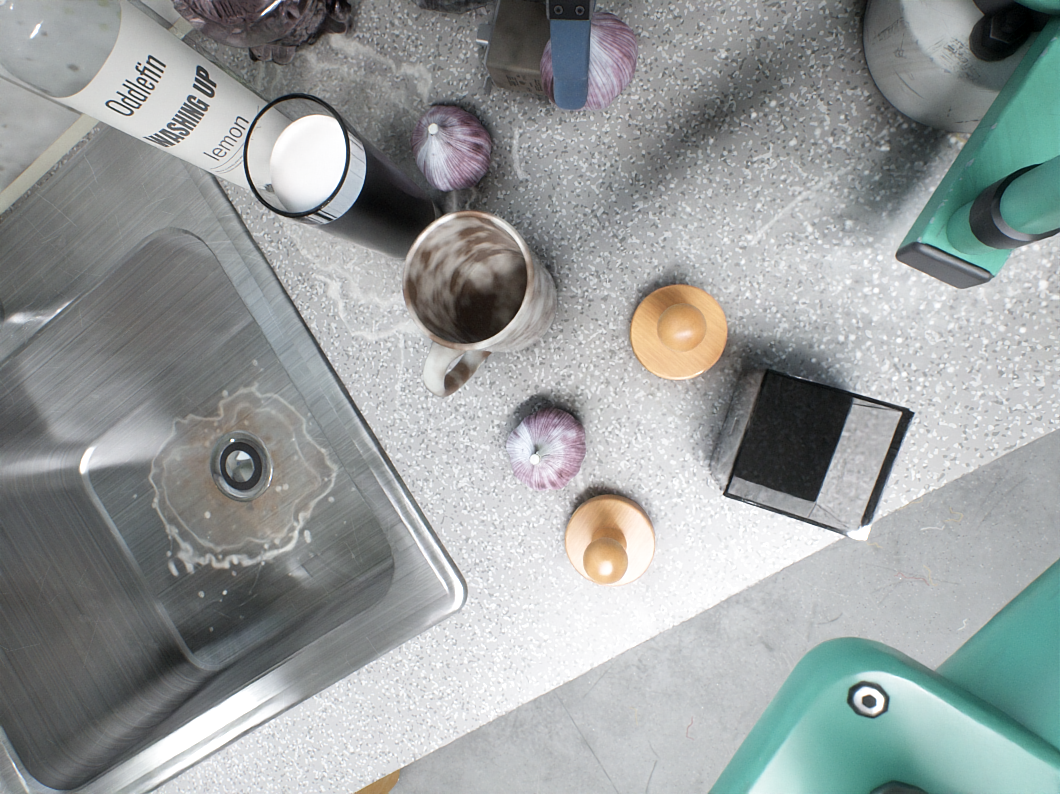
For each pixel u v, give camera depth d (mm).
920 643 1188
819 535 360
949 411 339
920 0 287
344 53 402
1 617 559
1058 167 189
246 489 645
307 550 634
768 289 355
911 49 293
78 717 565
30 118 427
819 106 341
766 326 357
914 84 307
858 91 336
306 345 422
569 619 399
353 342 418
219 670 667
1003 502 1137
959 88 291
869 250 341
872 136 337
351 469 423
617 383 379
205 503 659
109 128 443
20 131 431
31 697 545
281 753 459
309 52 408
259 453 638
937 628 1179
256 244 428
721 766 1297
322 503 626
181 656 674
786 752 75
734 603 1263
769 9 343
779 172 349
